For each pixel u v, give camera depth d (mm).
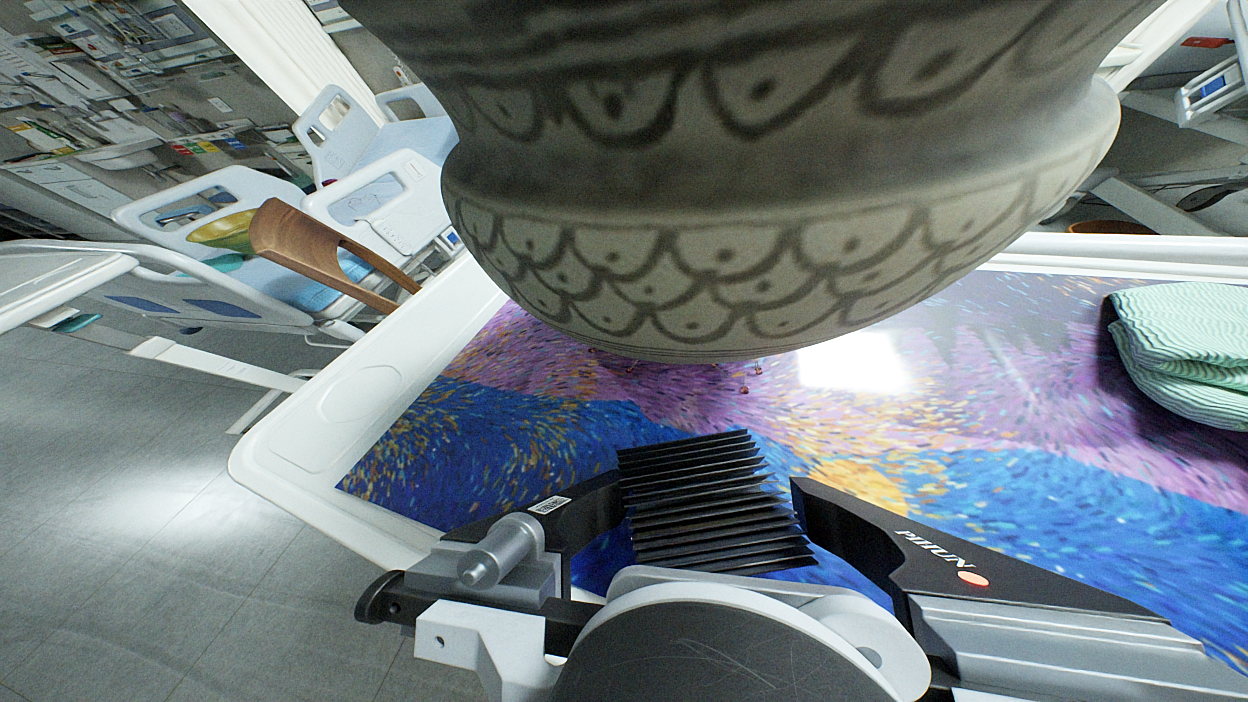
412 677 745
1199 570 120
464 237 91
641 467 136
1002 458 154
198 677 797
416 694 725
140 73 1887
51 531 1127
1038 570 66
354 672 765
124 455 1322
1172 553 124
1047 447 154
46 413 1572
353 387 250
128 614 914
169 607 913
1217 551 123
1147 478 141
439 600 70
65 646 881
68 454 1367
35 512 1189
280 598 892
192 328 1237
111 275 585
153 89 1876
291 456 211
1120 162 1601
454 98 62
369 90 1823
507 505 169
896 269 60
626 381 214
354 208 1349
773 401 190
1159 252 294
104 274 577
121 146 2443
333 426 224
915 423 170
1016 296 220
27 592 994
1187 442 148
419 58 55
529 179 67
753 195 53
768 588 51
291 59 1501
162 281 786
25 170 2481
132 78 1813
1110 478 143
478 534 89
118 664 837
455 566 77
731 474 141
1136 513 133
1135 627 52
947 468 154
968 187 51
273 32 1412
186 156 2559
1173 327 167
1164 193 1600
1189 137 1466
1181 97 1040
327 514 179
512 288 94
